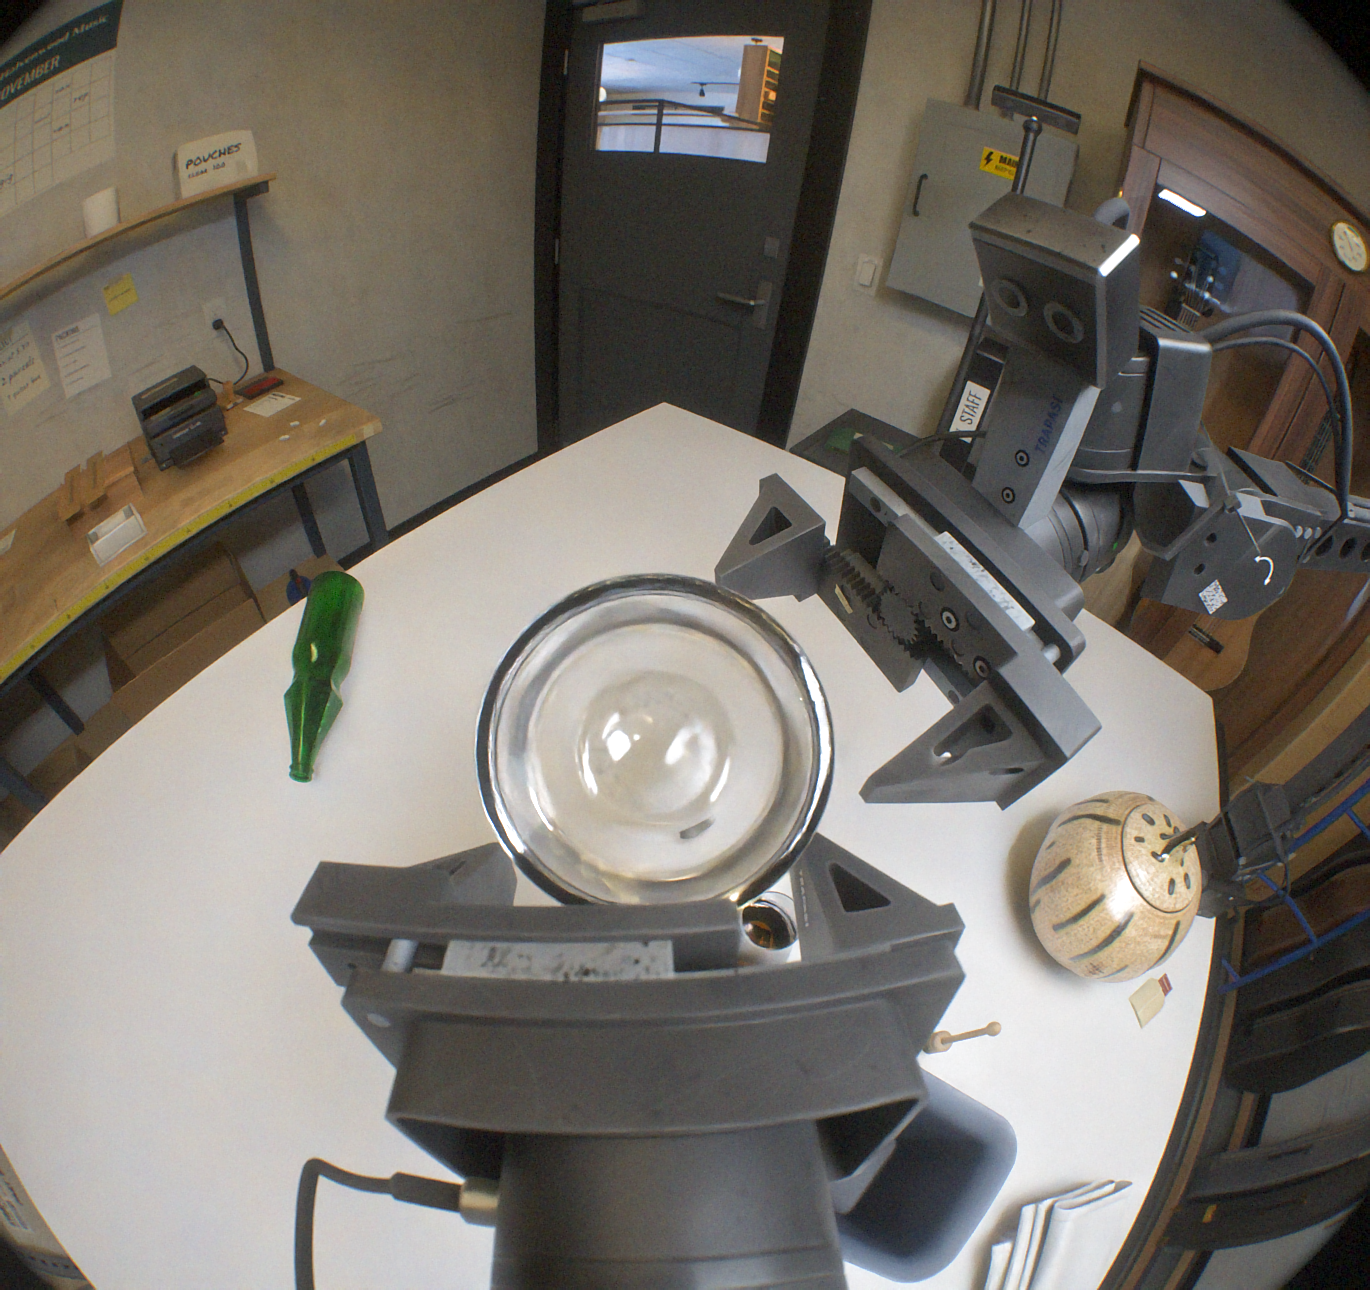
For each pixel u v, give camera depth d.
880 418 1.507
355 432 1.026
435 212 1.431
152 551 0.751
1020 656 0.133
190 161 0.611
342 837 0.473
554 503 0.862
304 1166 0.063
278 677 0.589
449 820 0.504
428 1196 0.065
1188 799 0.567
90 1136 0.178
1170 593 0.167
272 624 0.643
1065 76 0.594
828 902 0.121
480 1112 0.060
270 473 0.905
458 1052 0.069
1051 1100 0.330
